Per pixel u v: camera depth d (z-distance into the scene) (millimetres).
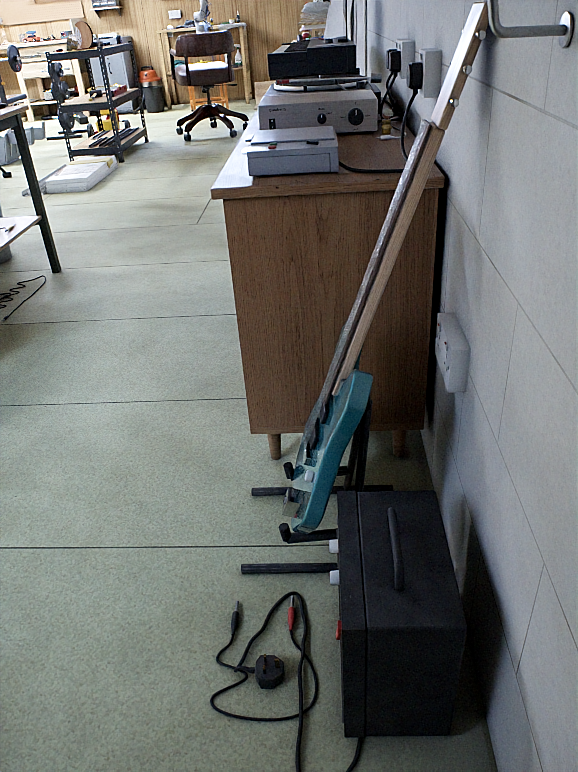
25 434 1775
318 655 1113
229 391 1903
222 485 1531
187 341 2208
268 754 967
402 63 1529
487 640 973
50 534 1421
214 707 1035
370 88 1674
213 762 961
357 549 944
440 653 844
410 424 1466
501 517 875
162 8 7505
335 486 1472
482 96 894
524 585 773
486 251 911
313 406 1450
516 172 751
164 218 3553
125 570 1315
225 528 1403
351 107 1507
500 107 806
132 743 994
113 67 7440
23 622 1213
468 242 1025
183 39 5237
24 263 3057
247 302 1313
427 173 933
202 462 1614
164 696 1062
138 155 5246
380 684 890
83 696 1070
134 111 7643
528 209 713
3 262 3087
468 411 1070
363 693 904
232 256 1259
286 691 1057
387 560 921
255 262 1264
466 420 1088
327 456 1117
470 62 838
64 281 2802
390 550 938
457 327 1109
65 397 1936
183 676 1093
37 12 7548
